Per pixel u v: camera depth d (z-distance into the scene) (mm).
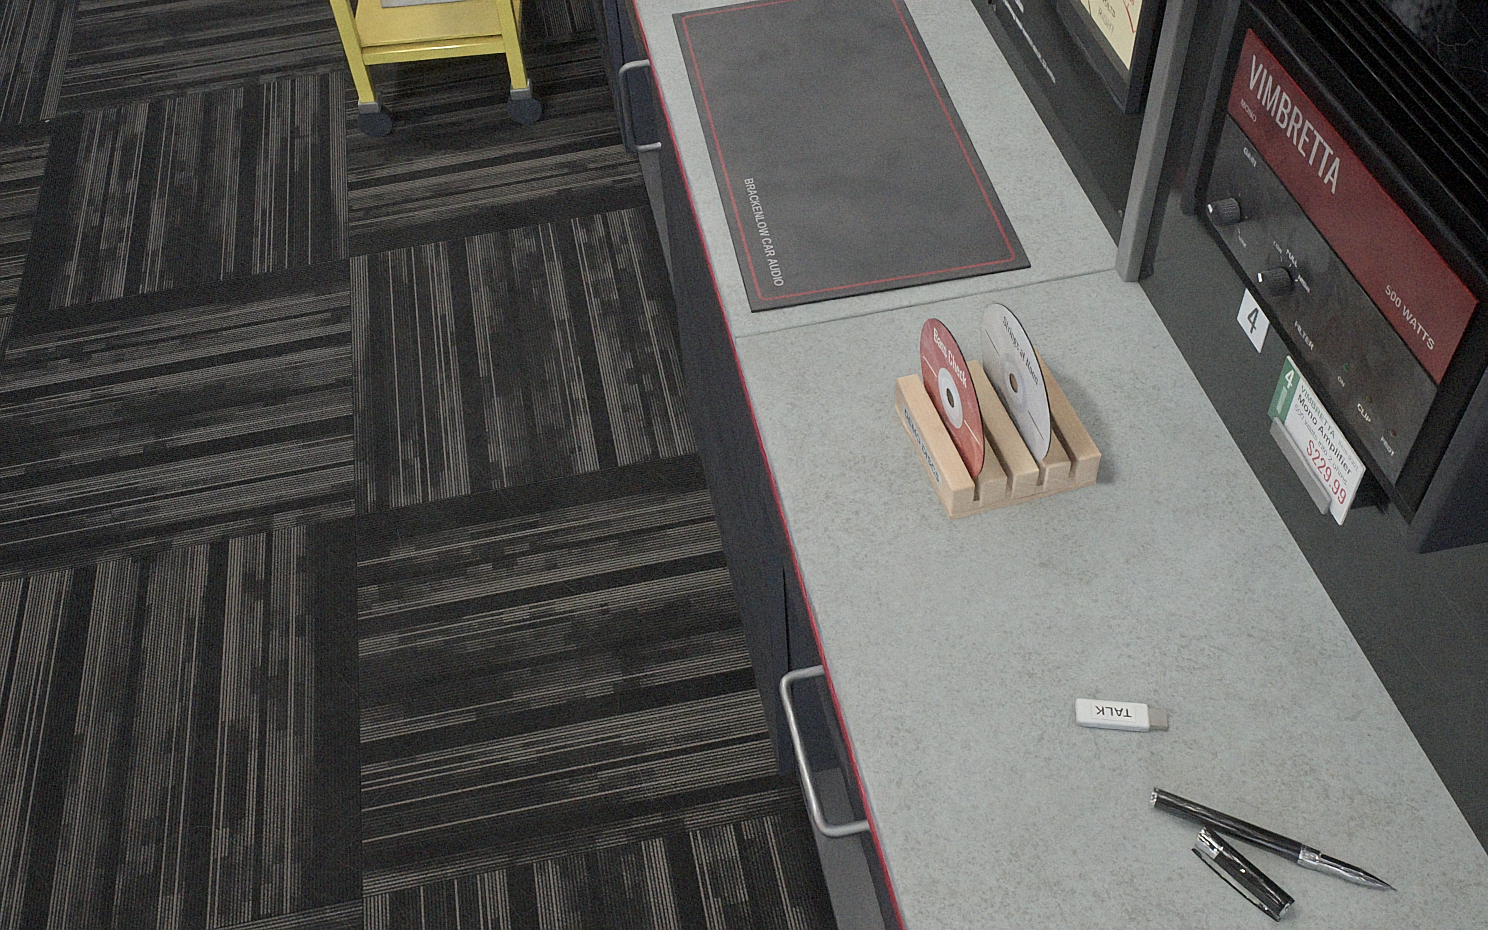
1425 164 699
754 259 1257
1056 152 1326
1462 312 680
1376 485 891
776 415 1135
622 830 1844
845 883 1672
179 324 2585
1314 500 933
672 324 2471
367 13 2844
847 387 1149
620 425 2321
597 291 2546
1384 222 730
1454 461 710
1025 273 1220
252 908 1820
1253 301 1002
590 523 2189
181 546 2232
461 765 1928
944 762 920
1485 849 852
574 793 1885
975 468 1024
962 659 970
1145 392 1117
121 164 2933
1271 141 826
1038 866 869
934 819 895
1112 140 1188
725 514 1872
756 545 1519
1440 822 867
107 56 3215
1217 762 905
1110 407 1110
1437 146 699
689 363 2017
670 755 1910
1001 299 1201
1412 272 714
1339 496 908
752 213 1300
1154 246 1153
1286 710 925
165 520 2271
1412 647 887
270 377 2470
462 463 2296
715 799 1862
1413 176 708
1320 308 807
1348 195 757
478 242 2667
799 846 1809
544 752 1930
